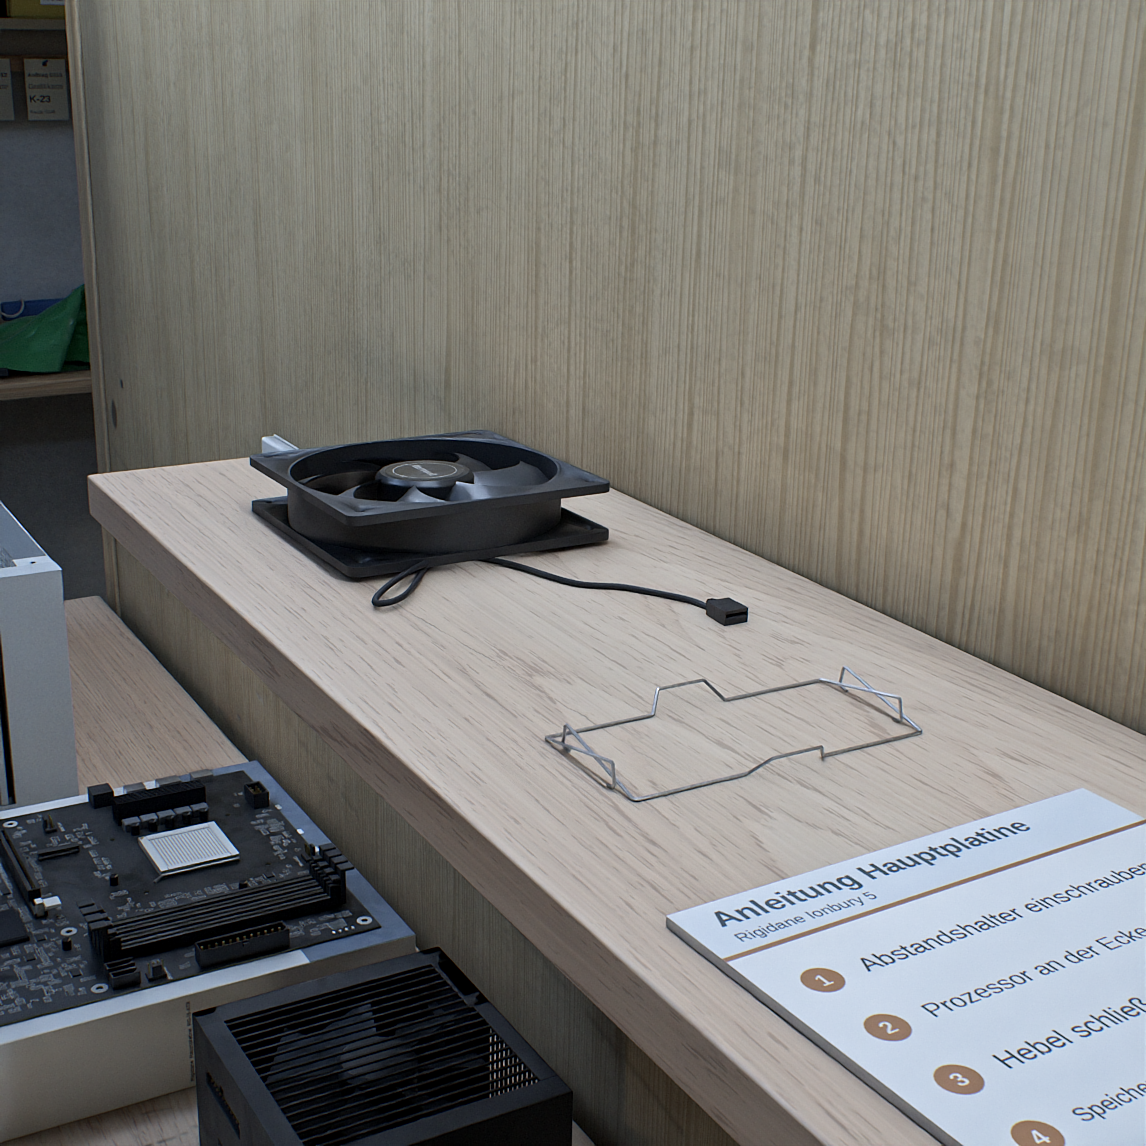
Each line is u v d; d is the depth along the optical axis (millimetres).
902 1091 345
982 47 554
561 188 808
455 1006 881
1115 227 516
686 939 405
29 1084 885
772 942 400
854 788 489
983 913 416
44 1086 890
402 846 1112
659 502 770
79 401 3316
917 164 589
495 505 678
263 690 1327
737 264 691
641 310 760
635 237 756
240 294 1241
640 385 770
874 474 633
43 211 3179
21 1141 889
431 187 933
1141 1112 340
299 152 1098
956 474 594
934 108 577
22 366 2644
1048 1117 338
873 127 606
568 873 437
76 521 3383
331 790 1220
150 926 970
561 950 425
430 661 579
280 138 1125
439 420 967
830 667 582
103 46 1467
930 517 609
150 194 1406
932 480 605
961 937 404
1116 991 383
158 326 1440
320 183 1074
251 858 1064
